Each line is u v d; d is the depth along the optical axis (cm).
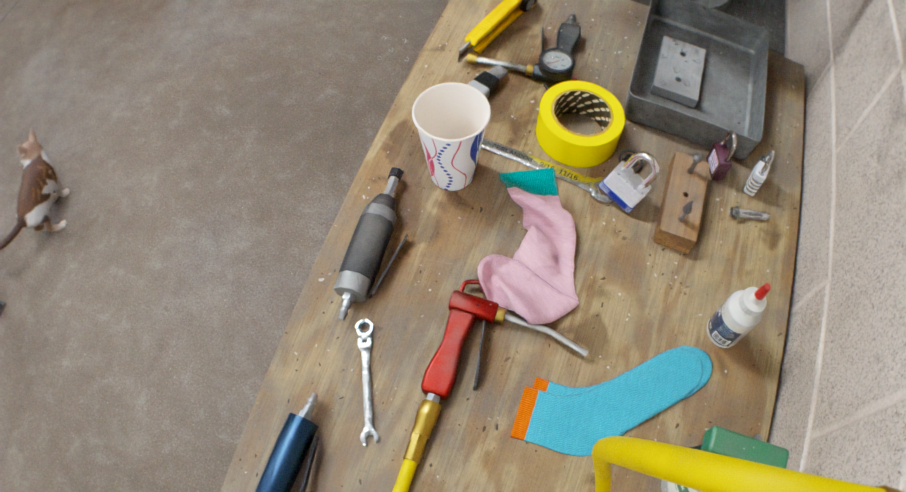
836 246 70.5
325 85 197.1
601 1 96.3
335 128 191.6
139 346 170.0
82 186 186.7
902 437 45.6
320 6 209.4
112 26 210.8
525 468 73.5
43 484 157.3
